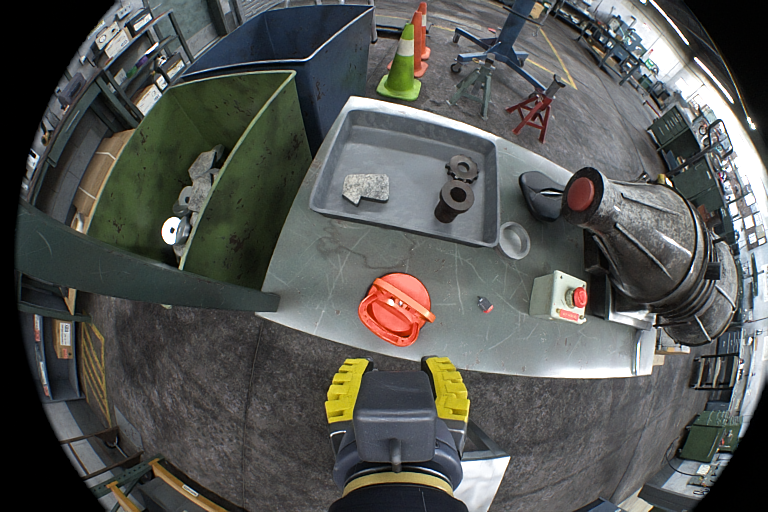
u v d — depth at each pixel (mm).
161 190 520
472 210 458
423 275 418
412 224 435
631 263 250
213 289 189
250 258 516
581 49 2490
